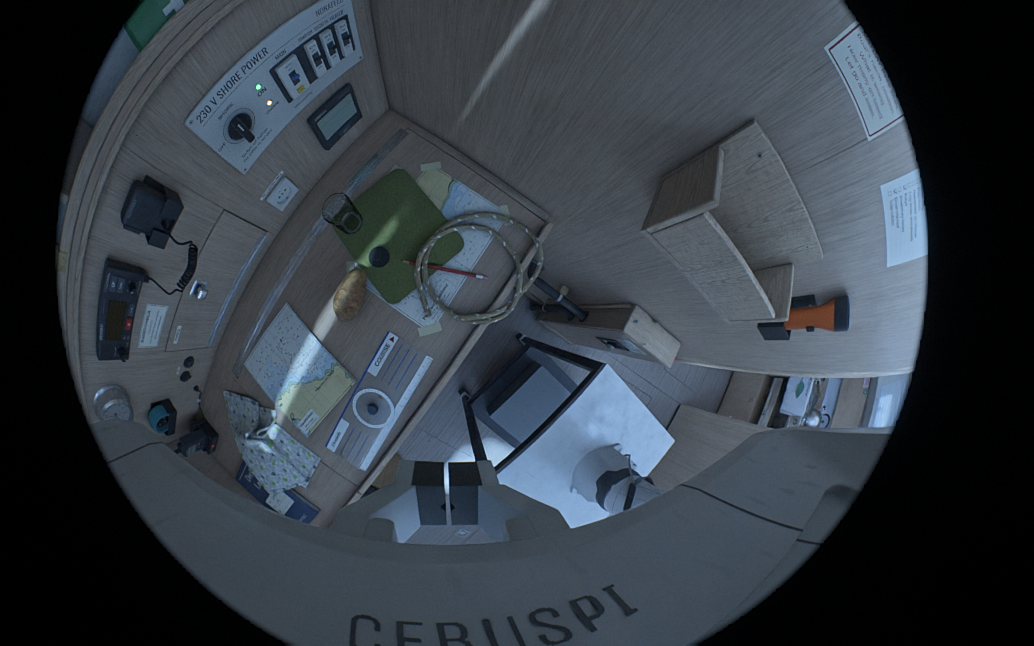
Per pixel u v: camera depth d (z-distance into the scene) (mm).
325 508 373
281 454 377
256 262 449
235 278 397
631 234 464
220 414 359
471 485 57
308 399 427
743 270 208
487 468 67
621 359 1450
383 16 302
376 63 418
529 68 292
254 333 430
